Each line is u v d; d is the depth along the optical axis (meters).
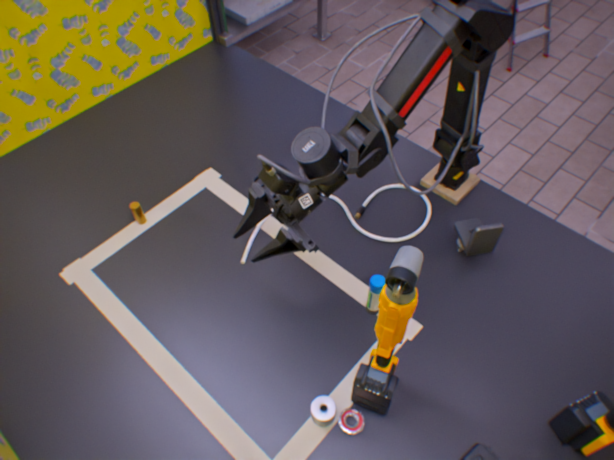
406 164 1.102
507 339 0.843
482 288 0.905
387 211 1.020
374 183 1.069
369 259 0.949
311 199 0.771
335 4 3.093
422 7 3.050
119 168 1.113
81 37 1.134
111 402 0.791
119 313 0.888
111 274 0.940
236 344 0.848
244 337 0.855
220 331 0.863
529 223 0.994
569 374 0.803
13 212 1.040
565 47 2.758
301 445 0.745
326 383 0.803
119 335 0.862
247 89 1.279
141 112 1.232
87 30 1.135
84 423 0.772
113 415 0.778
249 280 0.926
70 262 0.959
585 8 3.006
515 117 2.406
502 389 0.791
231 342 0.850
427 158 1.112
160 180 1.088
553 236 0.973
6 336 0.866
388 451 0.738
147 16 1.229
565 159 2.225
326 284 0.917
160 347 0.847
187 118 1.214
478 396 0.785
